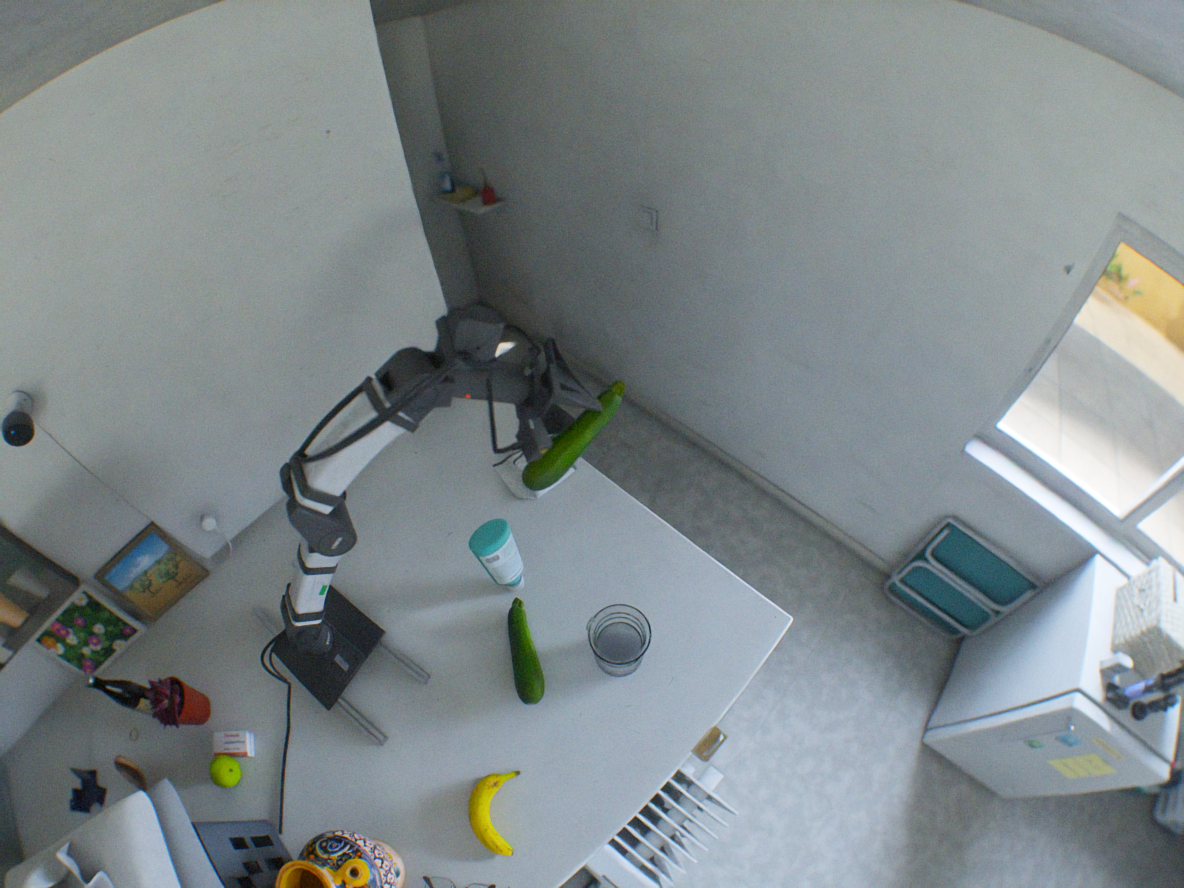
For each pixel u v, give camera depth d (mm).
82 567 578
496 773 611
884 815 1131
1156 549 777
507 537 684
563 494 967
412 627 780
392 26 1600
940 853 970
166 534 733
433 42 1745
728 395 1950
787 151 1098
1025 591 1175
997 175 711
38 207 305
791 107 997
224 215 578
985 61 564
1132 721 544
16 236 292
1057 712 691
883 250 1074
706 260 1589
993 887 798
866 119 874
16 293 326
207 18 355
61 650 537
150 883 207
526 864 511
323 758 604
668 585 825
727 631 758
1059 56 428
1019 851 857
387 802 566
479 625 785
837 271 1230
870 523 1717
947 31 579
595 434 624
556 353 610
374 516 943
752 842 1156
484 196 2144
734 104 1107
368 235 829
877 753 1297
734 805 1256
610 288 2091
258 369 787
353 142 685
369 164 737
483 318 514
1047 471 1044
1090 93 424
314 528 501
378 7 993
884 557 1752
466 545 894
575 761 625
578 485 980
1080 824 815
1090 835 759
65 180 323
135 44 296
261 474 906
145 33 297
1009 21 461
